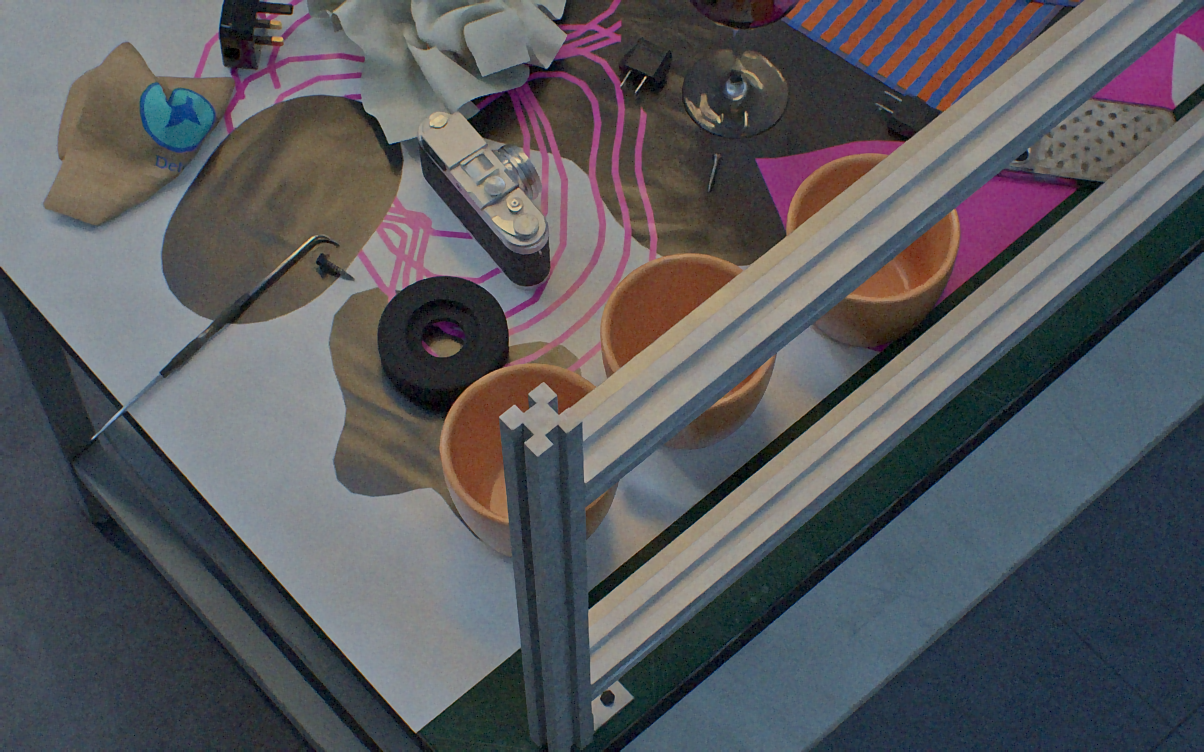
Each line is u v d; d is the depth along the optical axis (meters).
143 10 2.010
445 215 1.924
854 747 2.577
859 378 1.863
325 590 1.792
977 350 1.753
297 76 1.980
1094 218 1.799
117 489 2.522
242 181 1.939
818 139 1.951
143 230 1.921
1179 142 1.826
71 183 1.920
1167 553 2.667
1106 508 2.691
